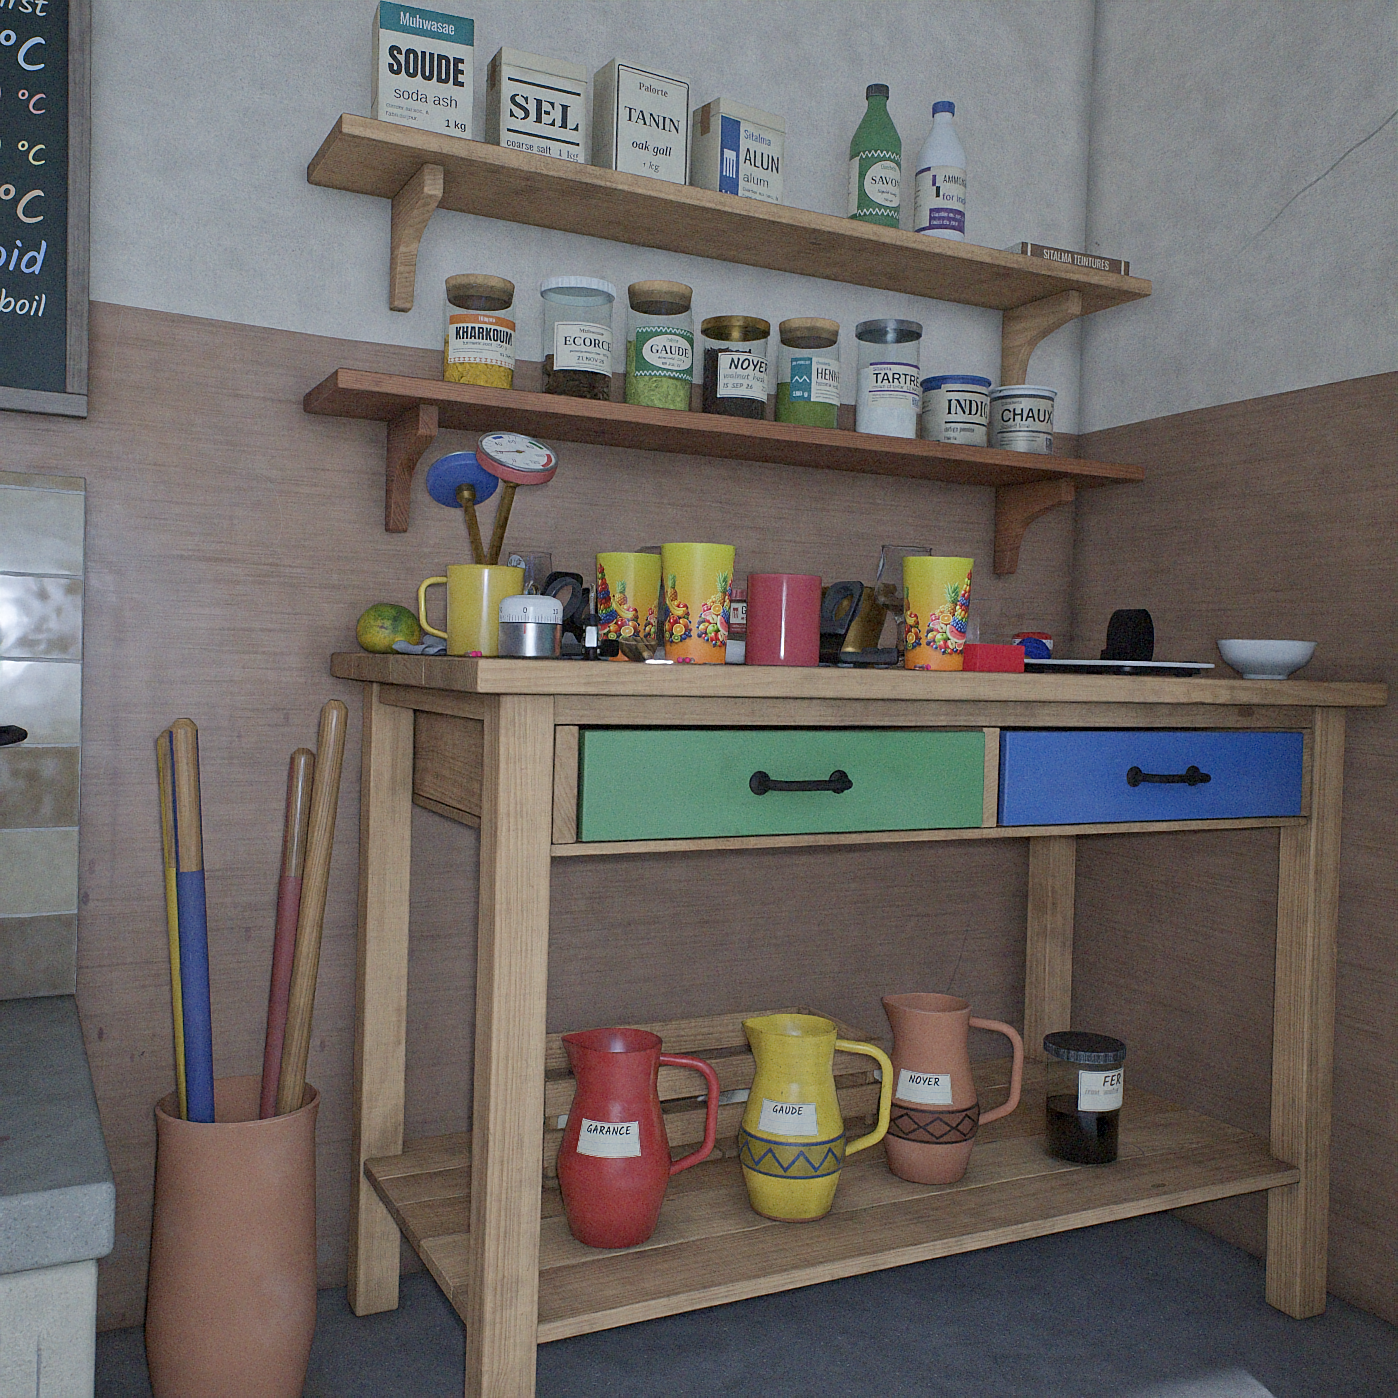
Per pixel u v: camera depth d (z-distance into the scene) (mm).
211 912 1730
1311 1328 1789
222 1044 1742
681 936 2036
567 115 1768
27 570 1608
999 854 2307
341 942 1805
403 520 1787
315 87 1755
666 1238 1522
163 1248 1401
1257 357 2022
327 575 1781
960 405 2040
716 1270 1446
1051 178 2309
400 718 1733
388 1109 1744
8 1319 1061
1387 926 1819
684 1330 1726
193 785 1353
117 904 1680
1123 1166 1787
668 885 2023
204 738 1719
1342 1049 1879
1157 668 1711
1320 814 1796
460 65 1699
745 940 2087
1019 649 1597
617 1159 1474
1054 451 2334
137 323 1667
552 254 1909
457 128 1700
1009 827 1573
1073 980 2343
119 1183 1693
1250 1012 2014
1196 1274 1935
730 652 1591
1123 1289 1880
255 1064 1761
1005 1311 1804
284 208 1742
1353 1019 1864
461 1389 1576
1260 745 1735
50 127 1601
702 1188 1668
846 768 1450
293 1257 1427
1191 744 1680
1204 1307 1836
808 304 2100
